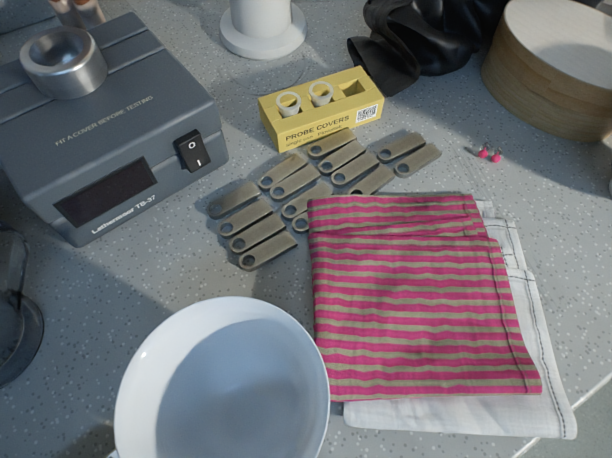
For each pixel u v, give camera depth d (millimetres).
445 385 220
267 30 358
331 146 318
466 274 258
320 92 324
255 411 223
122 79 266
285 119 309
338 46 379
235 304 183
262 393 226
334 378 225
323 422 159
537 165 314
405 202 293
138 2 410
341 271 258
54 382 242
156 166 268
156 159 261
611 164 287
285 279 271
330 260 262
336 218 283
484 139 326
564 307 262
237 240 283
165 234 288
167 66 271
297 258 279
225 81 358
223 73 363
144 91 261
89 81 255
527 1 324
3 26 381
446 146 323
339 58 371
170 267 276
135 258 279
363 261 262
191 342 192
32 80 254
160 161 265
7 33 388
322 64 368
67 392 240
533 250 280
